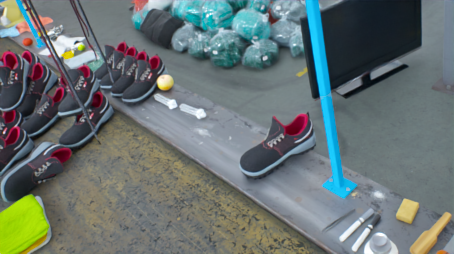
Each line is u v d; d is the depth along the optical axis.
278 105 3.233
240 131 1.807
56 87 2.422
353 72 3.169
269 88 3.455
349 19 2.973
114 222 1.525
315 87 3.052
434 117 2.782
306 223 1.353
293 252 1.277
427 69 3.238
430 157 2.506
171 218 1.485
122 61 2.359
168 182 1.638
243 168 1.537
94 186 1.707
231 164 1.648
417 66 3.296
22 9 2.964
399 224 1.285
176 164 1.715
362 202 1.377
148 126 1.957
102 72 2.388
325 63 1.205
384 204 1.355
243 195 1.503
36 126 2.072
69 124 2.134
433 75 3.160
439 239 1.220
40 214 1.572
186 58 4.206
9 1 3.598
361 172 2.513
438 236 1.228
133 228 1.483
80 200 1.657
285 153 1.571
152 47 4.583
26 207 1.636
